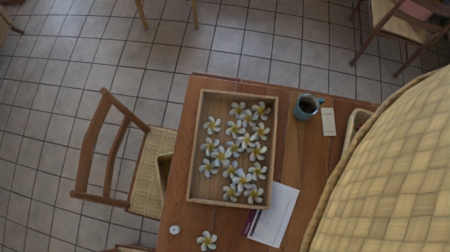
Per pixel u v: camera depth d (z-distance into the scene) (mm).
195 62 2030
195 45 2067
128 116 1210
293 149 1101
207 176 1054
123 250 1271
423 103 154
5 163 1825
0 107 1947
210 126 1105
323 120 1129
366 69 2026
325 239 173
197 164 1078
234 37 2085
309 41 2084
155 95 1964
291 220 1029
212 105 1140
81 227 1720
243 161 1081
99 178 1810
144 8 2164
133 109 1938
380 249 121
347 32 2112
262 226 1024
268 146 1096
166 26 2114
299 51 2058
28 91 1980
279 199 1050
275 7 2164
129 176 1816
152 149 1404
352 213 156
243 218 1033
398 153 145
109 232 1717
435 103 144
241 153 1089
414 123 149
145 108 1939
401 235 114
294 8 2164
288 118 1134
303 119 1098
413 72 2029
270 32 2099
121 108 1135
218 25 2114
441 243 93
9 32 2144
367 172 165
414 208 115
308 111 1134
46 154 1849
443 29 1361
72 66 2031
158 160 1329
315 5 2177
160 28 2110
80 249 1680
